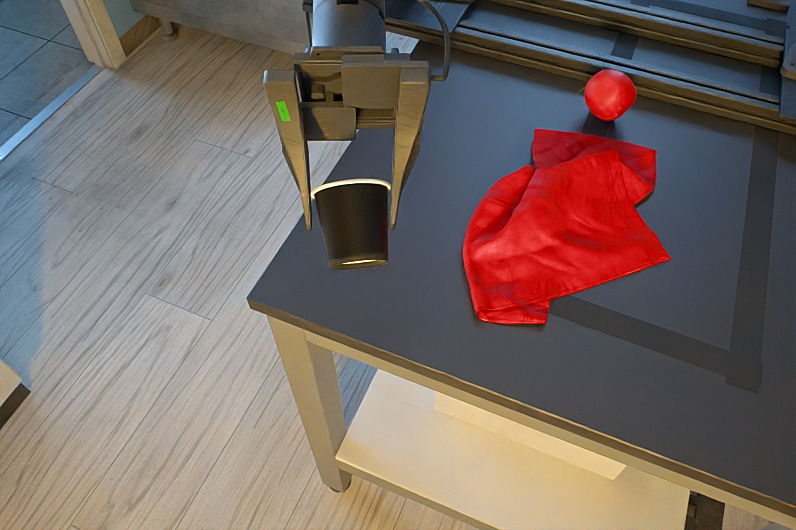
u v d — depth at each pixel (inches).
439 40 35.35
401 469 39.76
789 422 22.53
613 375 23.64
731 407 22.88
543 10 37.23
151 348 55.24
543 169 28.14
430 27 34.23
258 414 51.67
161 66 78.49
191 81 76.75
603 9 35.75
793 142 31.04
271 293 25.80
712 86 31.79
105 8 73.46
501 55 34.51
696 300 25.59
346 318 25.11
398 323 24.97
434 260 26.78
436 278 26.24
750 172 29.81
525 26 36.72
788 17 37.37
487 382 23.48
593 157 28.36
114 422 51.24
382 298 25.66
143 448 49.97
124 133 71.35
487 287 25.56
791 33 34.00
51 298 58.29
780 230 27.75
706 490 23.26
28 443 50.18
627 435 22.27
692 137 31.23
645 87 32.72
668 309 25.34
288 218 63.95
